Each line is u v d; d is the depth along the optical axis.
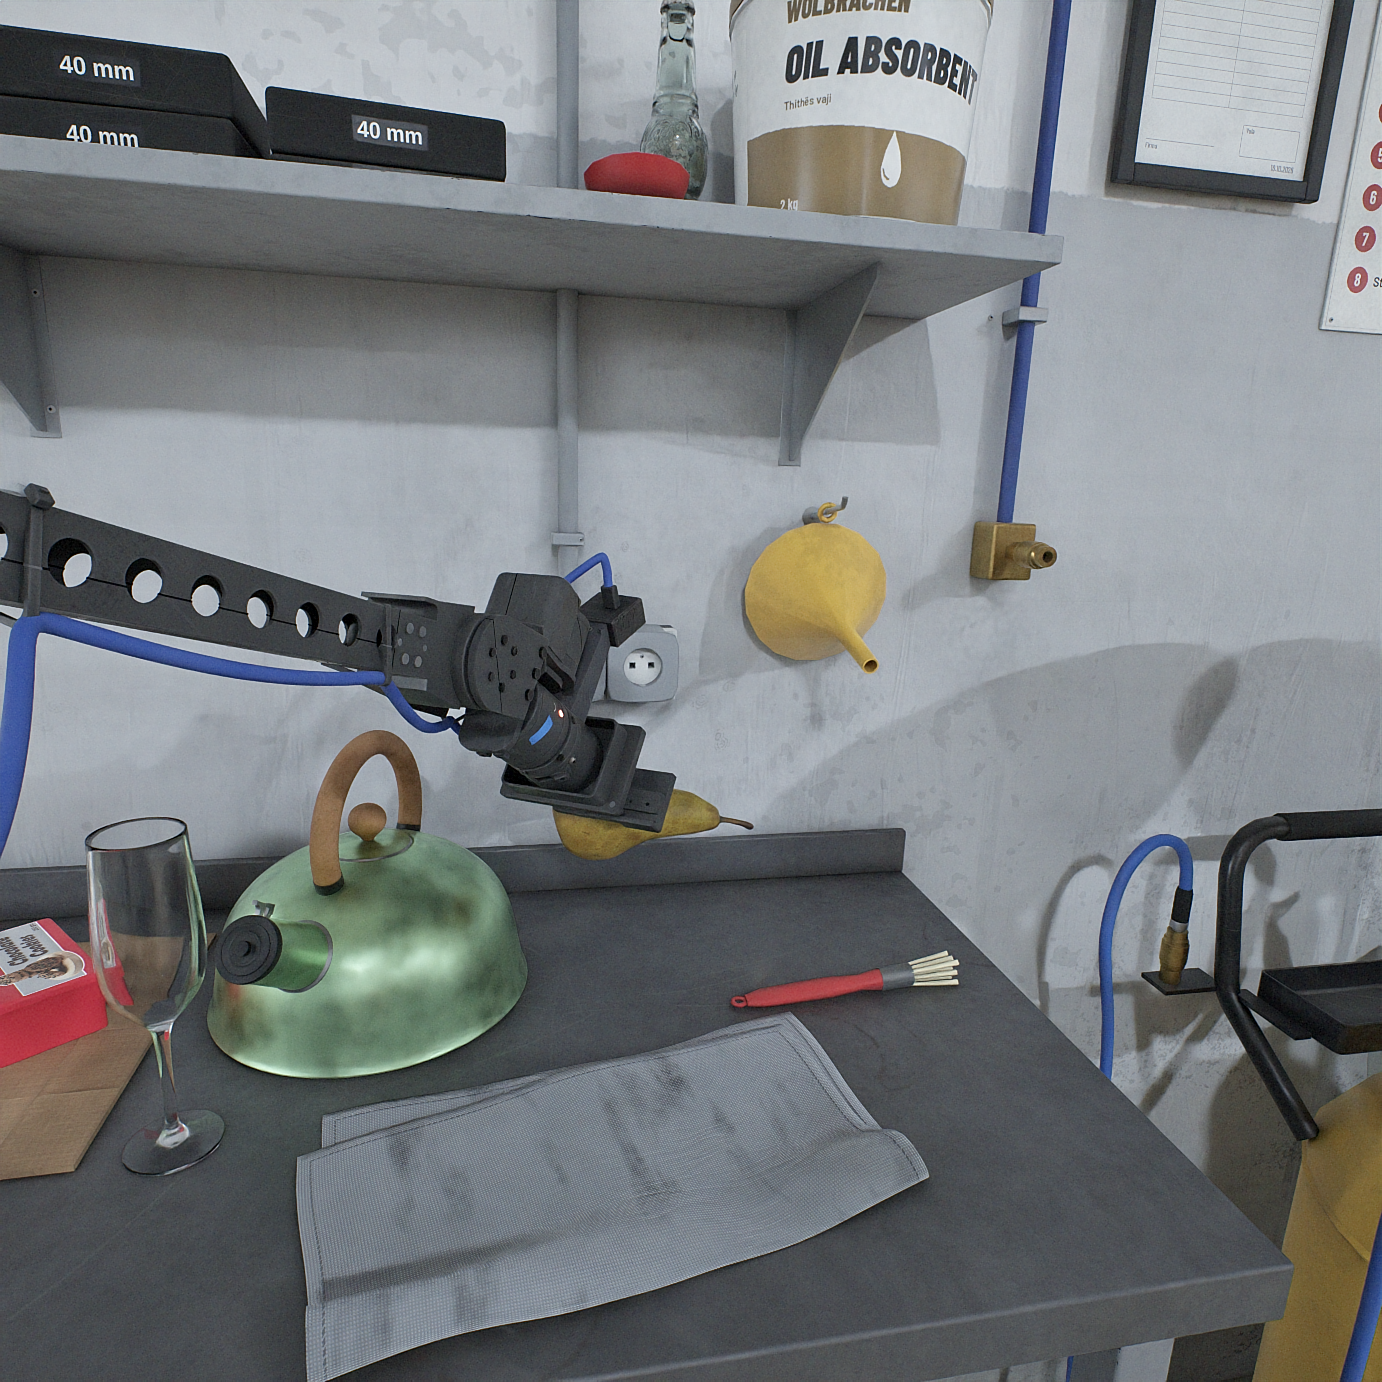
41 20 0.708
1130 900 1.118
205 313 0.777
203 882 0.870
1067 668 1.023
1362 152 0.941
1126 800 1.082
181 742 0.857
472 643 0.492
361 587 0.855
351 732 0.885
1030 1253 0.508
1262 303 0.964
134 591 0.818
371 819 0.710
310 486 0.826
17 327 0.729
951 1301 0.476
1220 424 0.988
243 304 0.781
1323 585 1.063
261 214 0.607
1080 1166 0.576
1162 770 1.082
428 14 0.757
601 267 0.724
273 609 0.407
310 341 0.798
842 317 0.751
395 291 0.801
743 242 0.638
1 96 0.569
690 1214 0.516
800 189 0.665
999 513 0.939
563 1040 0.689
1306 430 1.010
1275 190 0.913
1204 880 1.133
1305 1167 0.879
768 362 0.879
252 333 0.788
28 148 0.532
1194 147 0.894
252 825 0.888
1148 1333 0.496
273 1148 0.569
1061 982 1.128
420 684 0.477
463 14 0.762
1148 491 0.990
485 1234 0.505
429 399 0.828
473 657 0.490
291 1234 0.505
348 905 0.660
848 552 0.868
